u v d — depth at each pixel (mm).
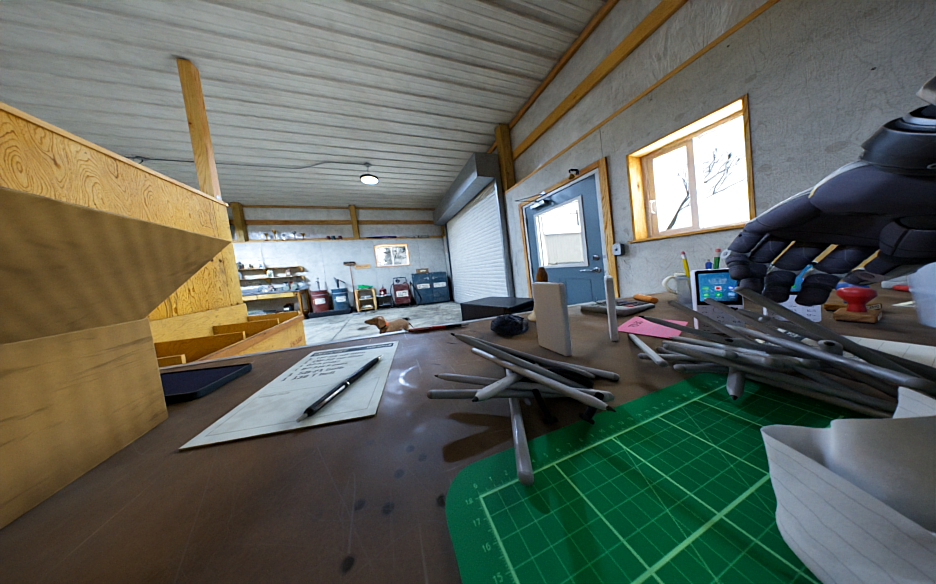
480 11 1588
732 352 171
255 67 1862
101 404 163
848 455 81
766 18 893
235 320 1804
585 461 129
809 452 95
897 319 325
